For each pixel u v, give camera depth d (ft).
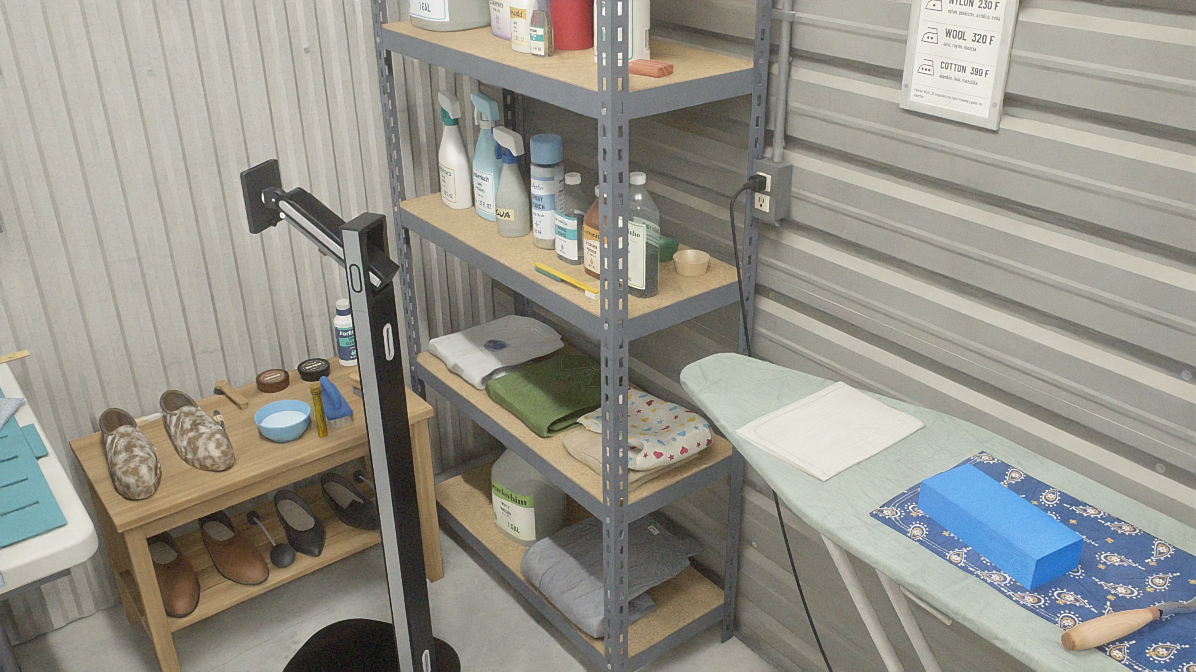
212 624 7.974
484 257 6.817
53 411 7.327
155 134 7.102
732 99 6.258
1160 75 4.226
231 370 8.083
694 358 7.291
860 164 5.692
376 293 5.766
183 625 7.220
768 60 5.843
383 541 6.472
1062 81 4.568
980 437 5.097
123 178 7.074
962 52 4.902
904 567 4.222
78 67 6.627
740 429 5.164
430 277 8.940
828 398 5.430
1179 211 4.316
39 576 4.999
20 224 6.744
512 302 9.185
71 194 6.874
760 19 5.690
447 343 8.184
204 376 7.960
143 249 7.328
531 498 7.949
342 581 8.413
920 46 5.077
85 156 6.873
